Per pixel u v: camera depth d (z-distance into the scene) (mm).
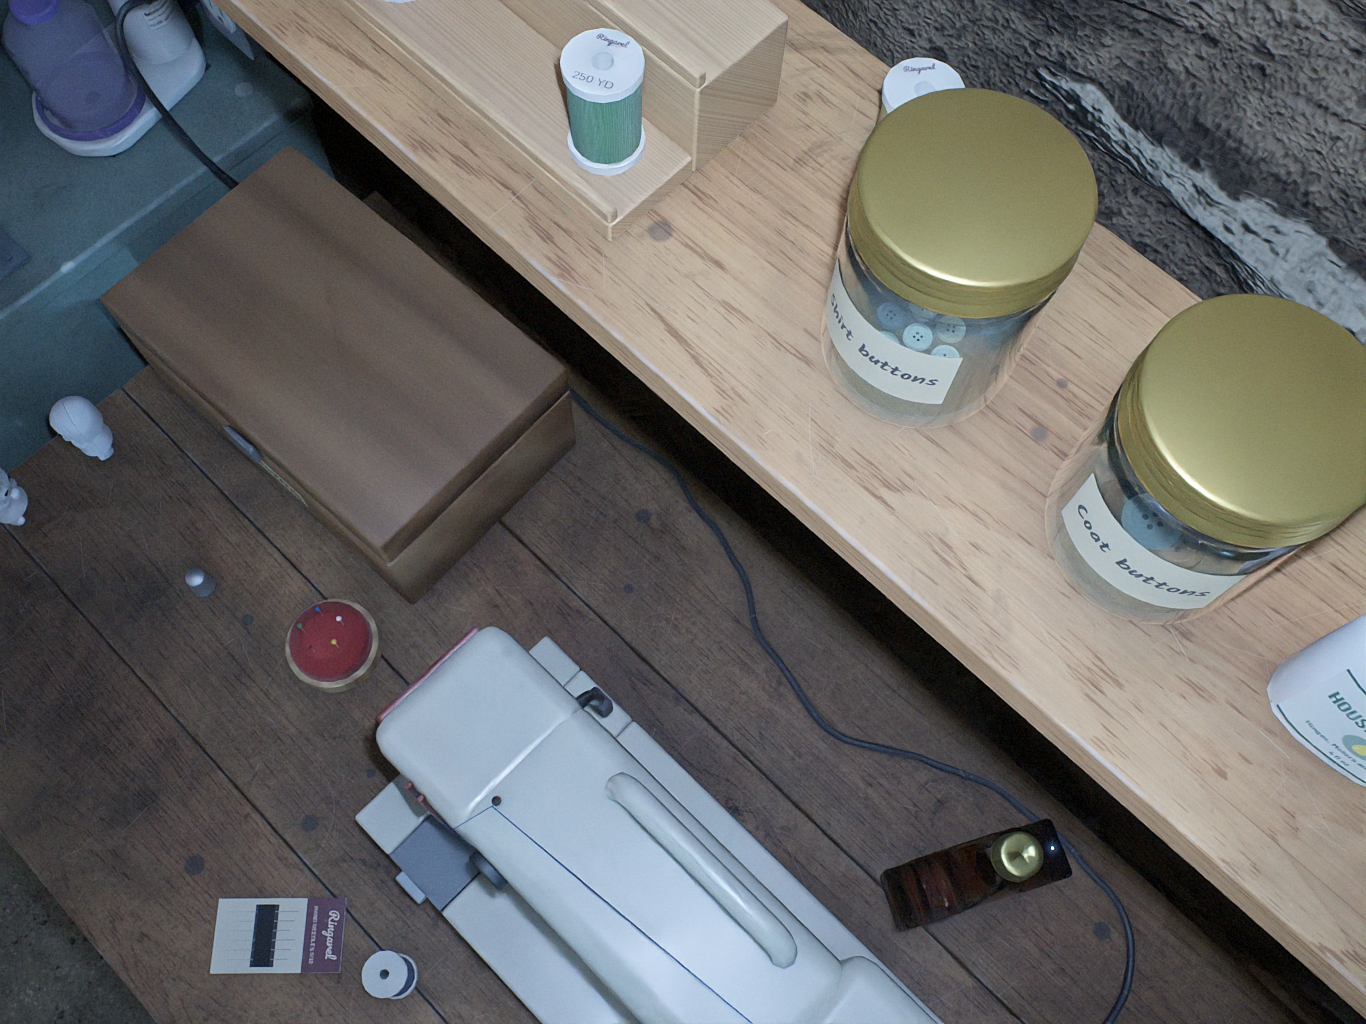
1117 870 913
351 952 881
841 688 959
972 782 935
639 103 456
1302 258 495
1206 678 421
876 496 443
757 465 451
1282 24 442
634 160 477
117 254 1033
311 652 918
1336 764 401
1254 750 412
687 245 481
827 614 981
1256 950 973
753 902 614
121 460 1018
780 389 458
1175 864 980
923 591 430
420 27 503
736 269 477
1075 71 525
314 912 889
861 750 942
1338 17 427
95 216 999
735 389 458
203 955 879
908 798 929
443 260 1096
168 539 994
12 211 999
